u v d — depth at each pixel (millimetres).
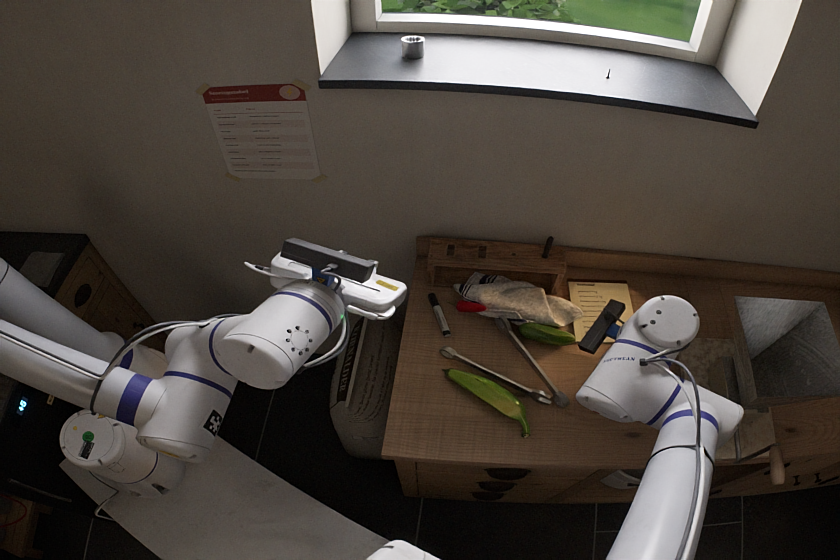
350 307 758
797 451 965
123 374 628
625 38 999
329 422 1936
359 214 1264
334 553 995
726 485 1344
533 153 1041
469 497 1566
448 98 938
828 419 1012
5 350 562
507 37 1034
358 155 1091
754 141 916
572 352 1170
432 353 1171
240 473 1119
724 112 851
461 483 1332
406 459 1024
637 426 1041
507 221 1238
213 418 648
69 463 1093
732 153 957
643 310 769
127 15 764
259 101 968
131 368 968
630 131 954
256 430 1903
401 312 1664
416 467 1207
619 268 1326
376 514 1690
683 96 881
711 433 619
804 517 1555
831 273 1242
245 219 1315
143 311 1828
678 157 994
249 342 607
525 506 1707
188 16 778
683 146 966
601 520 1653
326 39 890
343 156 1096
